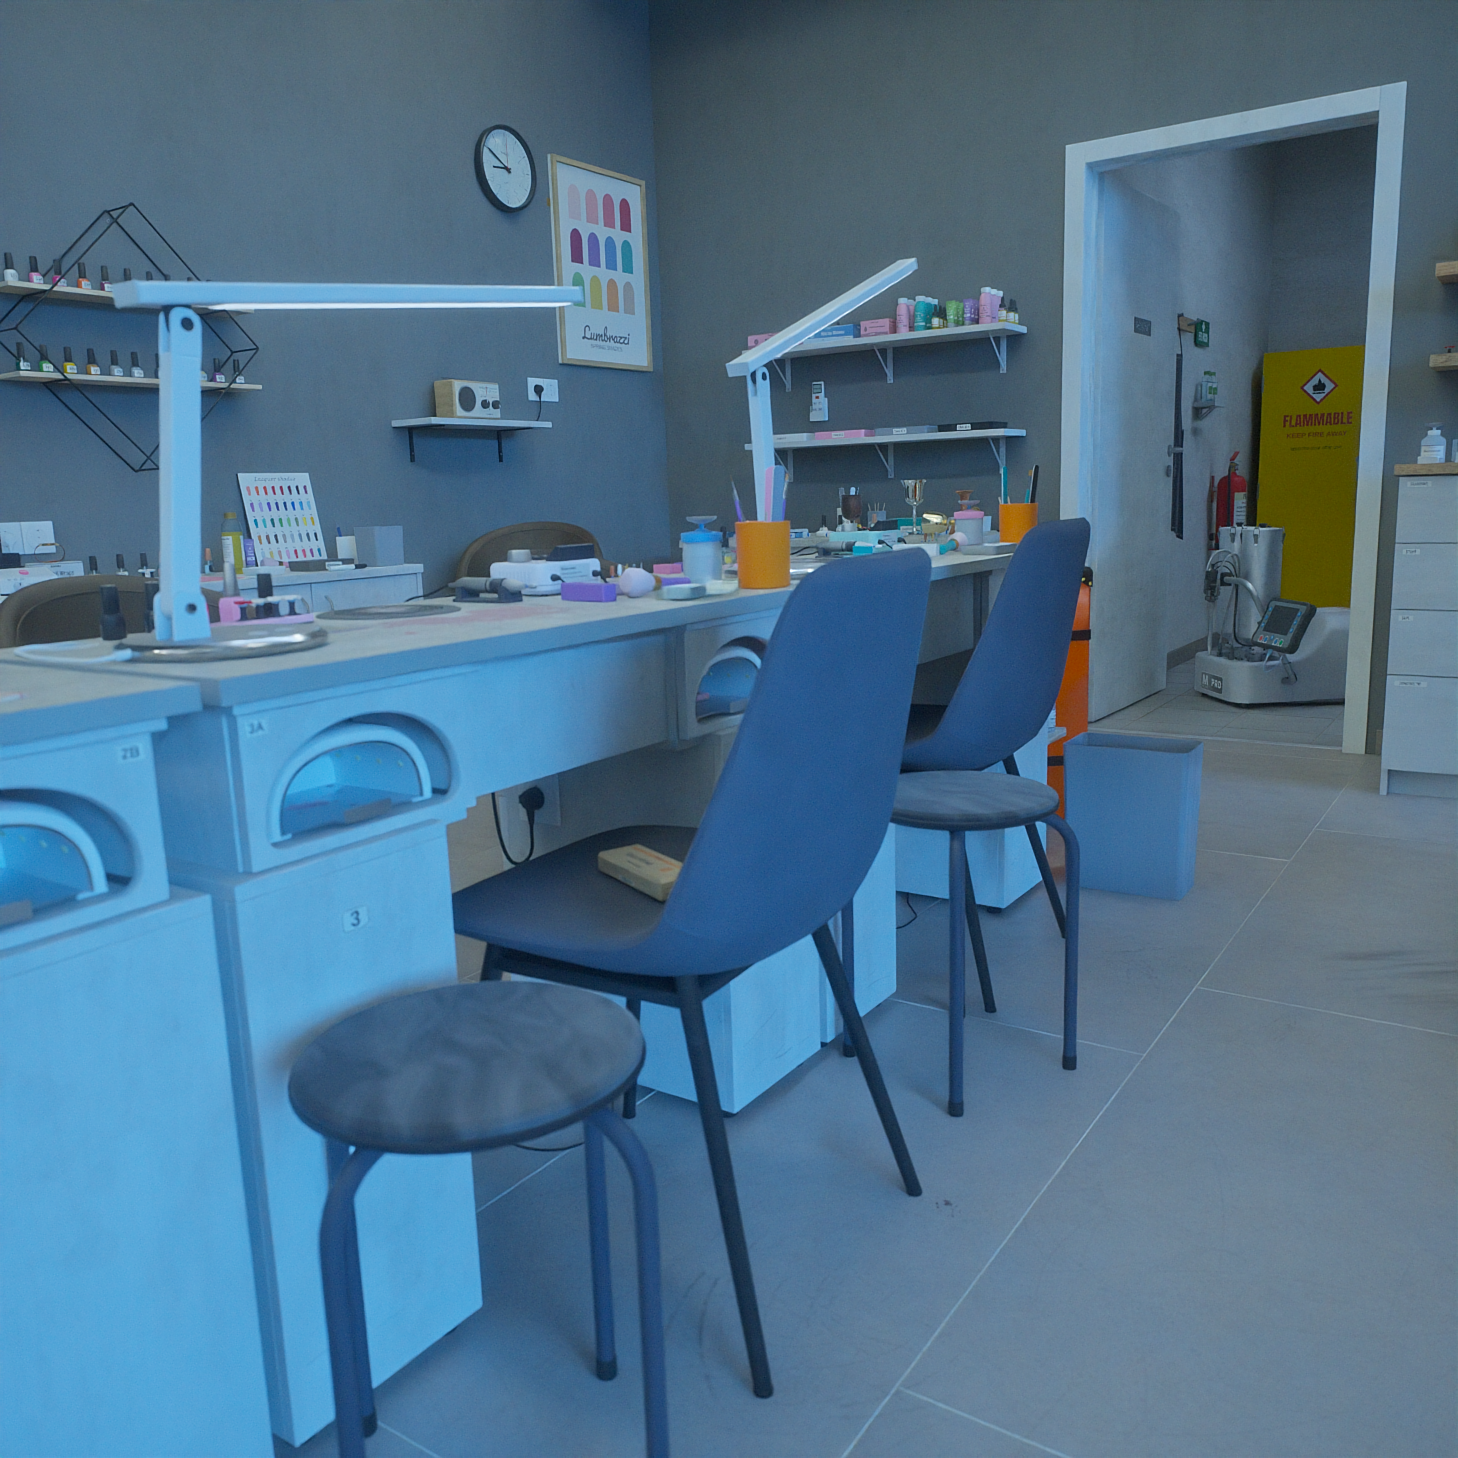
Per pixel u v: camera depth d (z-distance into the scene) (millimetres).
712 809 1207
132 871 1084
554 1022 1142
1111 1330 1386
